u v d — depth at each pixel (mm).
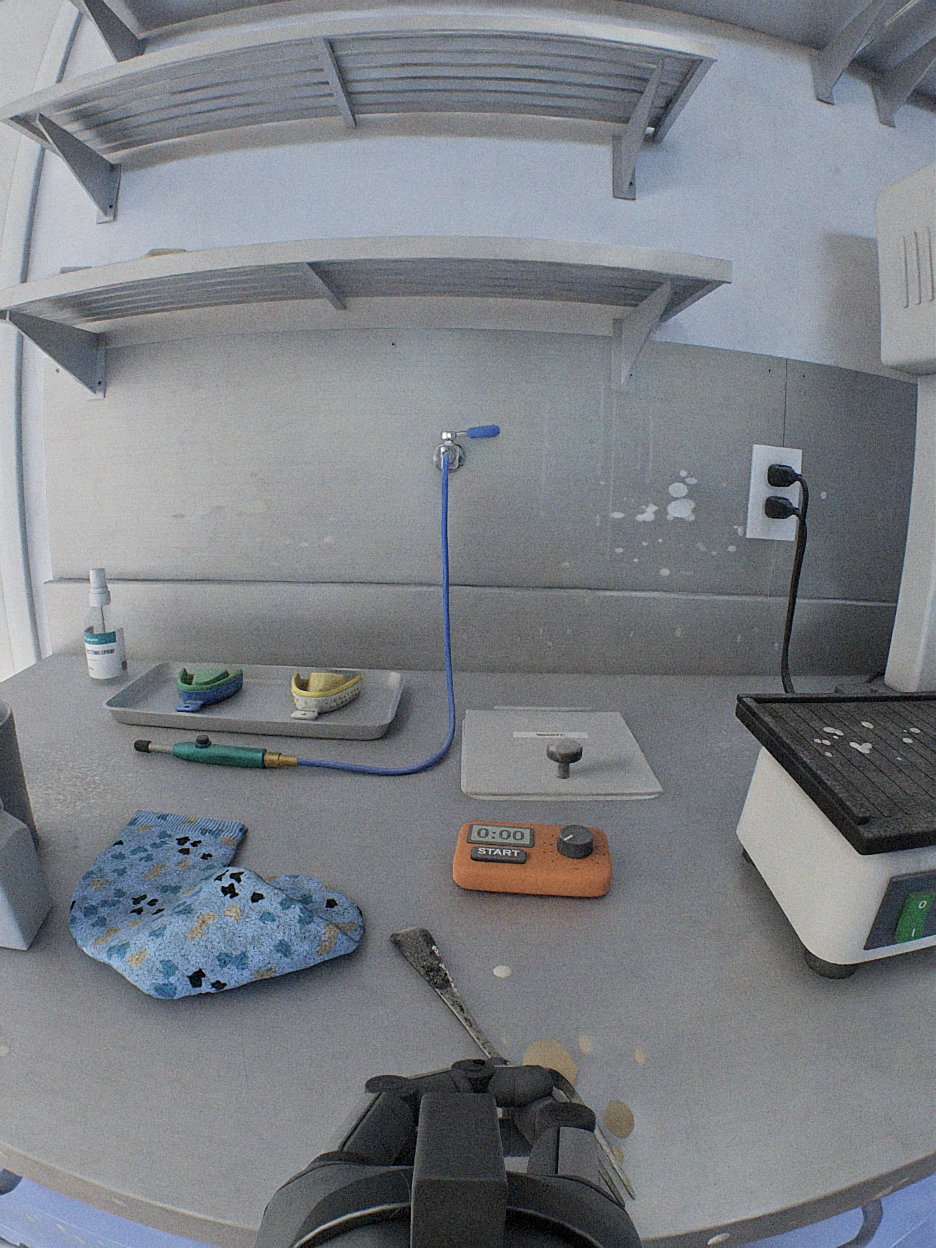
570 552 735
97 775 460
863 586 741
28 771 450
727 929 317
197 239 644
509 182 630
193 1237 154
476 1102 95
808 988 264
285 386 688
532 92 545
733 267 650
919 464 574
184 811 424
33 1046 204
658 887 360
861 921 252
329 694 604
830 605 726
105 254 644
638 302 632
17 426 689
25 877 275
